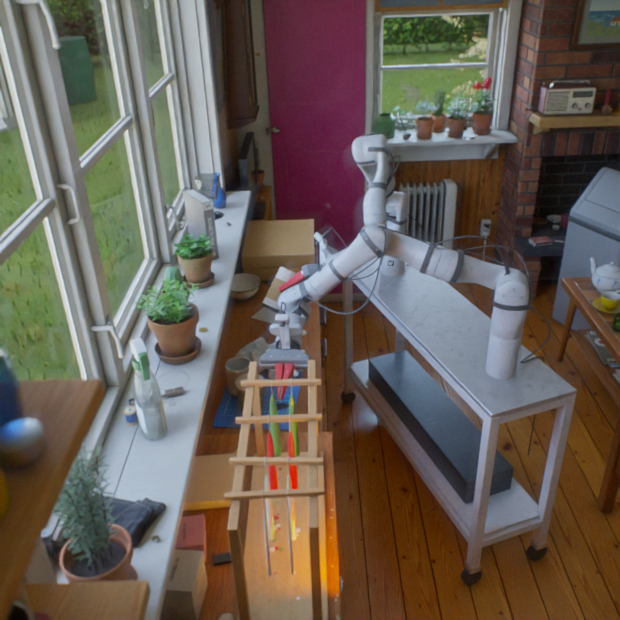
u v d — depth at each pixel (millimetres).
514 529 2143
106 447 1409
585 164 3984
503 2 3580
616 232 3128
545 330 3574
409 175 4042
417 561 2290
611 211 3180
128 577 1067
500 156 3988
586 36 3320
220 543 1392
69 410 599
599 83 3445
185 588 1189
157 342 1721
